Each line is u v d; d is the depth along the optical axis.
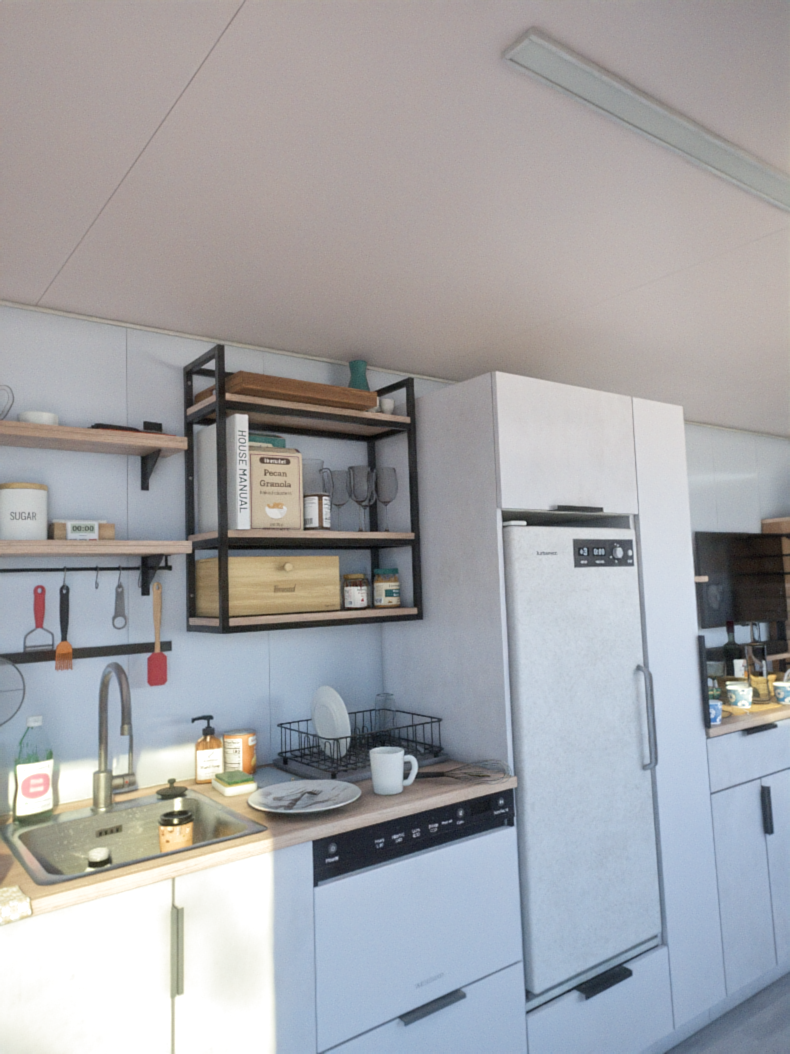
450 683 2.182
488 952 1.868
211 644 2.120
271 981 1.530
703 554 3.338
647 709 2.350
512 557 2.036
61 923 1.315
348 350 2.350
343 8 0.970
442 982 1.778
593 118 1.217
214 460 2.037
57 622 1.890
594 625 2.200
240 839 1.541
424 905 1.767
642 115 1.201
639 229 1.607
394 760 1.824
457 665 2.159
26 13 0.967
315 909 1.601
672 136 1.261
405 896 1.738
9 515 1.751
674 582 2.466
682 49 1.070
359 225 1.542
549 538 2.120
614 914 2.139
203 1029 1.443
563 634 2.119
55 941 1.307
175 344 2.135
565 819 2.058
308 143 1.255
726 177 1.392
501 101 1.165
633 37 1.042
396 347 2.336
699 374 2.783
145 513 2.043
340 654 2.367
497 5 0.975
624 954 2.190
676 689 2.420
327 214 1.492
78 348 1.978
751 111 1.218
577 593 2.169
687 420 3.602
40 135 1.215
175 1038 1.411
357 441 2.468
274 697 2.220
